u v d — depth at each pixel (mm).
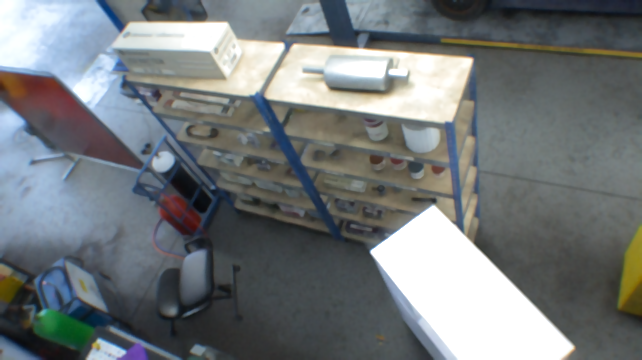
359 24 5587
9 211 5780
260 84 2854
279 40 6090
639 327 3291
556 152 4190
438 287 2505
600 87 4419
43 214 5580
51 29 7968
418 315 2809
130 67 3224
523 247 3824
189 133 3785
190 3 4424
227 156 3885
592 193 3901
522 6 4735
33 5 8672
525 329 2278
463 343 2323
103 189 5521
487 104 4670
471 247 2571
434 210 2749
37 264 5180
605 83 4427
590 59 4618
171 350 4190
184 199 4925
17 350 4234
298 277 4233
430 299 2483
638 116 4153
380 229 4072
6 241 5512
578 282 3565
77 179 5741
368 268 4097
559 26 4739
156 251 4823
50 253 5214
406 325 3751
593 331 3361
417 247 2657
